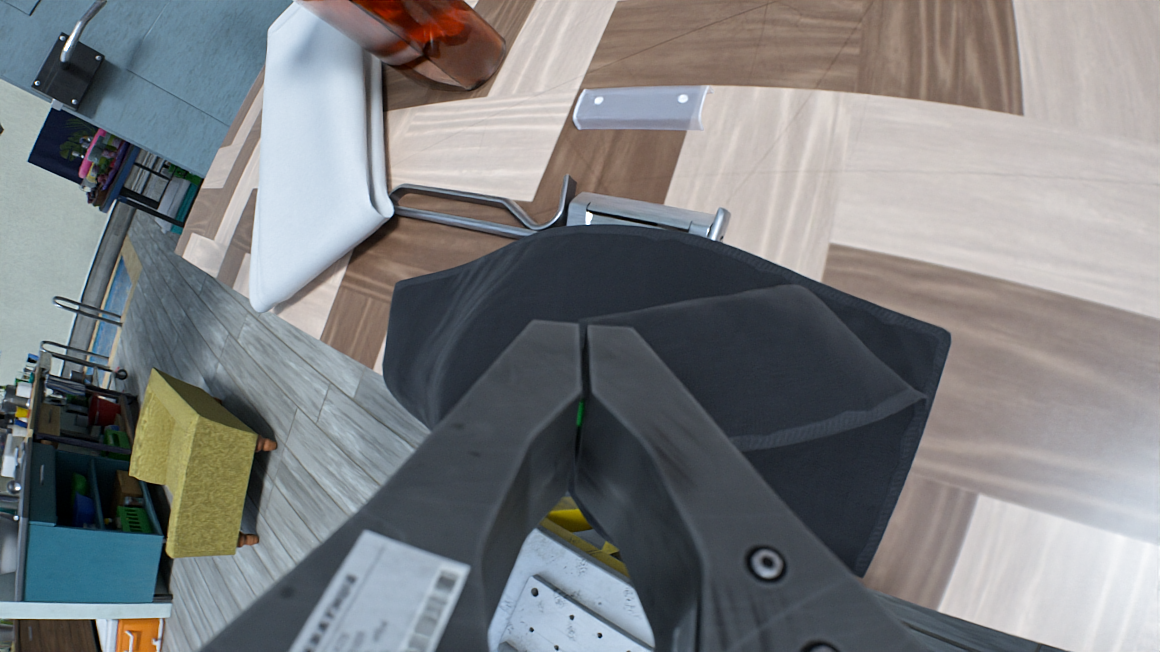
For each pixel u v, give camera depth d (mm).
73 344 5151
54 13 467
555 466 80
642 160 189
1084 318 95
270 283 272
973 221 120
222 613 1550
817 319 109
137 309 3572
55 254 4678
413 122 286
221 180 505
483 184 233
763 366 102
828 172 149
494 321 186
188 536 1220
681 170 179
